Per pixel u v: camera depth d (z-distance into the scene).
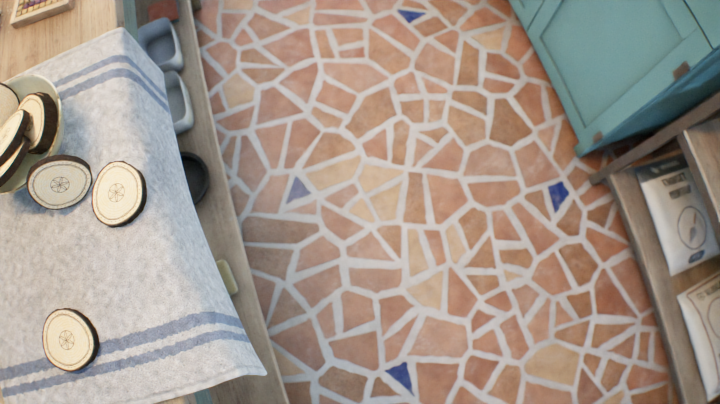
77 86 0.540
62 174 0.462
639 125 1.221
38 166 0.436
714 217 0.888
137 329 0.468
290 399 1.295
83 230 0.495
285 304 1.360
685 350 1.156
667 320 1.180
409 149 1.463
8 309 0.474
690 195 1.187
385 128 1.481
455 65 1.530
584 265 1.364
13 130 0.454
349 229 1.408
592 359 1.296
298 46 1.557
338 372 1.311
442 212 1.414
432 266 1.378
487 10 1.582
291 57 1.548
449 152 1.457
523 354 1.308
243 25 1.587
